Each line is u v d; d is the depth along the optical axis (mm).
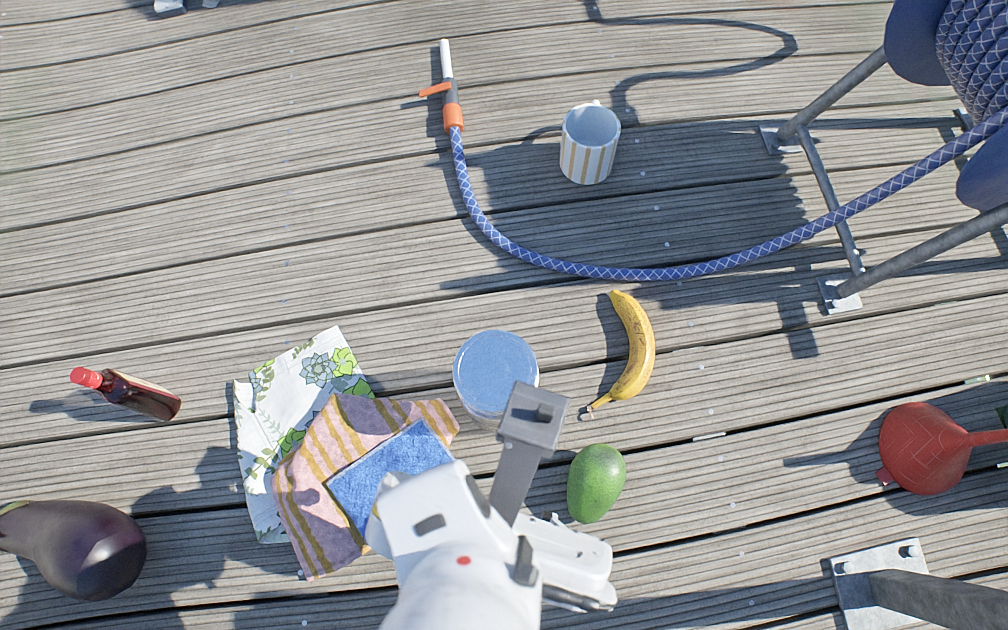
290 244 829
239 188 856
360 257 811
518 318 776
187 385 749
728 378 743
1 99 938
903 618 625
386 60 939
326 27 972
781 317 771
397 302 788
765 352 754
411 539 345
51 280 808
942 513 674
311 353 758
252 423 714
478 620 257
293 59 947
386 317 779
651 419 726
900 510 677
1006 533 663
